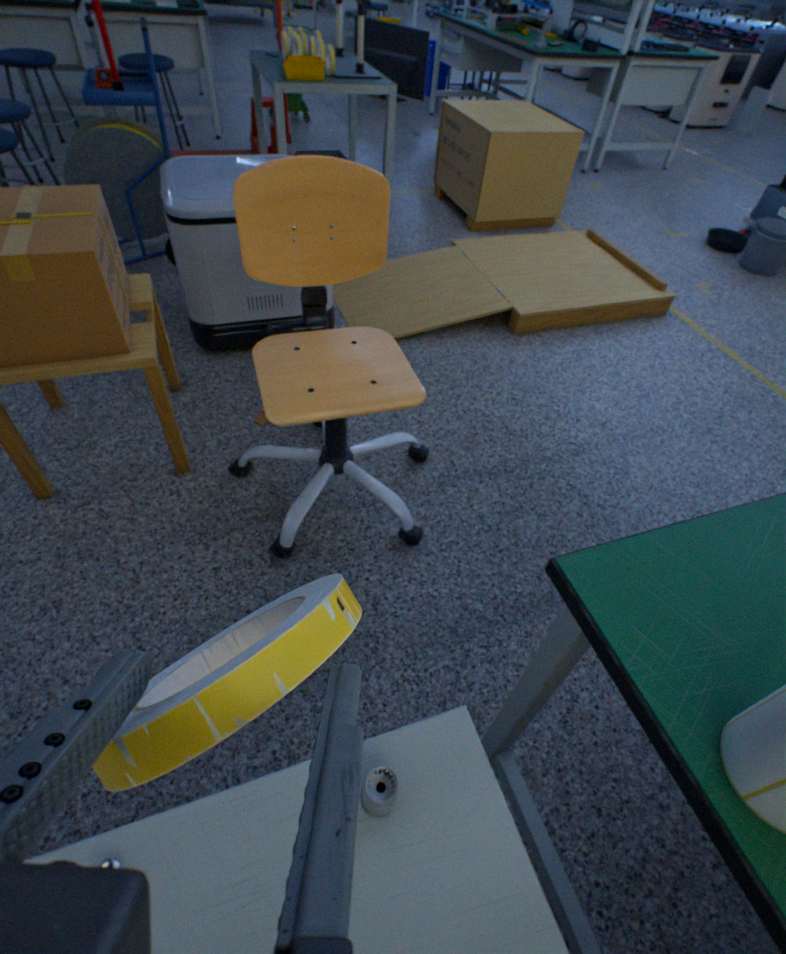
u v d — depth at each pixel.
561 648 0.690
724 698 0.513
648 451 1.963
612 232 3.438
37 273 1.180
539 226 3.407
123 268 1.573
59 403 1.859
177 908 0.411
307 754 1.164
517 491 1.767
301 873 0.118
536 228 3.379
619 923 1.007
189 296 1.977
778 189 3.269
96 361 1.352
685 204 3.943
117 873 0.084
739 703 0.511
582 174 4.248
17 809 0.128
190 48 3.717
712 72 5.325
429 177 3.894
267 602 1.411
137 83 2.343
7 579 1.395
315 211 1.309
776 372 2.417
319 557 1.522
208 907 0.413
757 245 3.080
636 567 0.614
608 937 0.991
